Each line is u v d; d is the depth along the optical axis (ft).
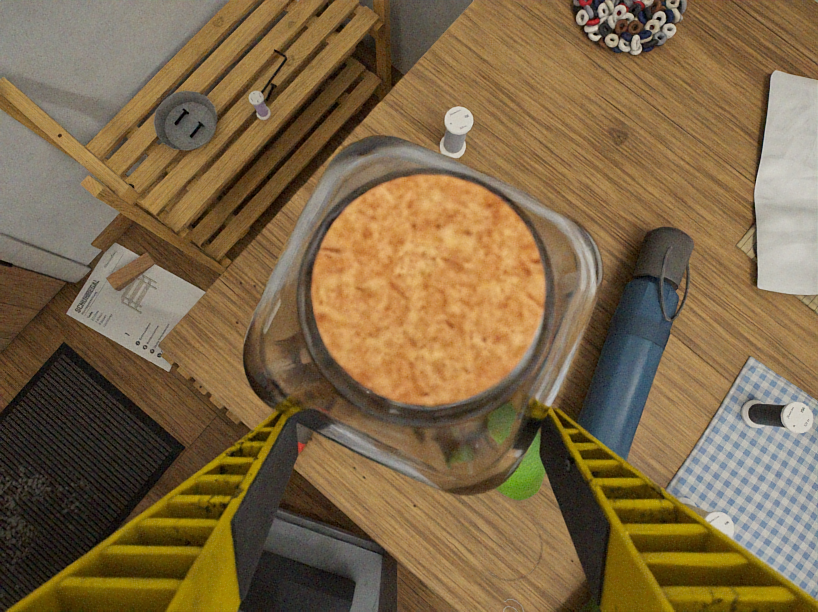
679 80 1.807
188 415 4.050
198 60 3.305
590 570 0.380
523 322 0.250
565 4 1.843
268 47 3.295
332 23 3.320
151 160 3.188
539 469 1.416
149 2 3.011
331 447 1.629
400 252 0.256
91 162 2.471
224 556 0.347
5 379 4.076
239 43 3.297
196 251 3.425
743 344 1.683
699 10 1.844
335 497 1.609
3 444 3.991
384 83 4.084
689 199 1.748
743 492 1.616
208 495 0.384
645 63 1.814
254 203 3.903
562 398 1.655
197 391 4.075
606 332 1.685
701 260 1.720
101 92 3.171
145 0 2.981
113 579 0.301
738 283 1.710
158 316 4.150
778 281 1.652
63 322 4.141
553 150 1.768
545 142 1.771
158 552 0.324
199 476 0.409
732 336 1.686
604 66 1.811
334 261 0.258
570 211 1.739
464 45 1.818
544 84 1.800
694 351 1.679
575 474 0.417
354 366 0.252
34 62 2.699
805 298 1.698
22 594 3.845
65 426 4.013
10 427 4.009
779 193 1.740
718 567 0.313
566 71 1.808
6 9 2.414
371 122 1.777
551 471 0.492
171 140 3.199
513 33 1.826
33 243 3.563
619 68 1.811
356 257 0.257
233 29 3.719
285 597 3.102
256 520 0.405
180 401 4.064
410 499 1.610
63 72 2.873
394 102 1.787
